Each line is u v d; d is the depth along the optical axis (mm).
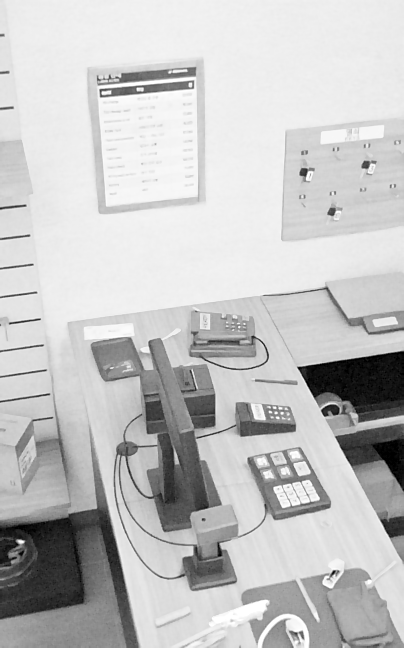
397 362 3544
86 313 3129
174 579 2250
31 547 3359
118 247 3024
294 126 2939
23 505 3092
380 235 3235
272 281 3234
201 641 2079
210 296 3207
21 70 2650
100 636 3233
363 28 2819
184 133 2857
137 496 2473
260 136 2930
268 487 2459
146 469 2555
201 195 2975
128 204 2932
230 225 3076
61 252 2986
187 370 2695
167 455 2325
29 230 2897
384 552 2313
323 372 3485
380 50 2869
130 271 3082
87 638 3227
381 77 2918
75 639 3224
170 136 2852
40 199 2873
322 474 2535
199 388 2638
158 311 3171
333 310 3169
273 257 3182
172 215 3007
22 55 2628
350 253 3246
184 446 2127
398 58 2897
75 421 3360
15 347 3112
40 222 2914
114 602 3349
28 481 3158
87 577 3441
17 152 2664
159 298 3164
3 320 3043
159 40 2695
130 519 2407
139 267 3082
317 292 3259
